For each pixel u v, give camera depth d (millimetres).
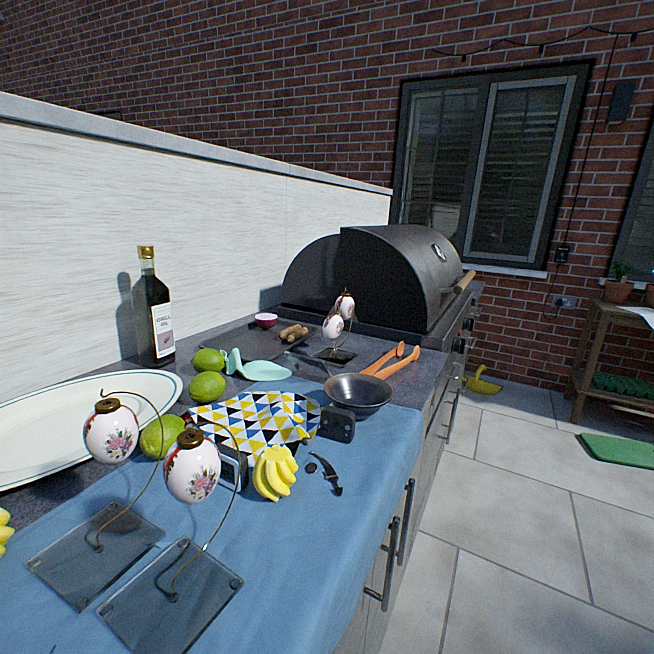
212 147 910
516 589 1253
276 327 1068
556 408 2489
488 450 1997
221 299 1059
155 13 3512
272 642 294
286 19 2943
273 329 1049
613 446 2049
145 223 796
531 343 2727
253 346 913
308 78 2985
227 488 453
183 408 625
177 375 743
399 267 963
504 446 2040
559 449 2040
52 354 676
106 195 710
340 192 1626
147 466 483
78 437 525
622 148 2205
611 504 1660
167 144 796
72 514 404
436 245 1278
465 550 1390
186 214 891
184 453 288
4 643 285
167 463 288
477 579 1280
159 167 802
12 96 548
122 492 437
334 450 536
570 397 2600
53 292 658
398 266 963
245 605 322
